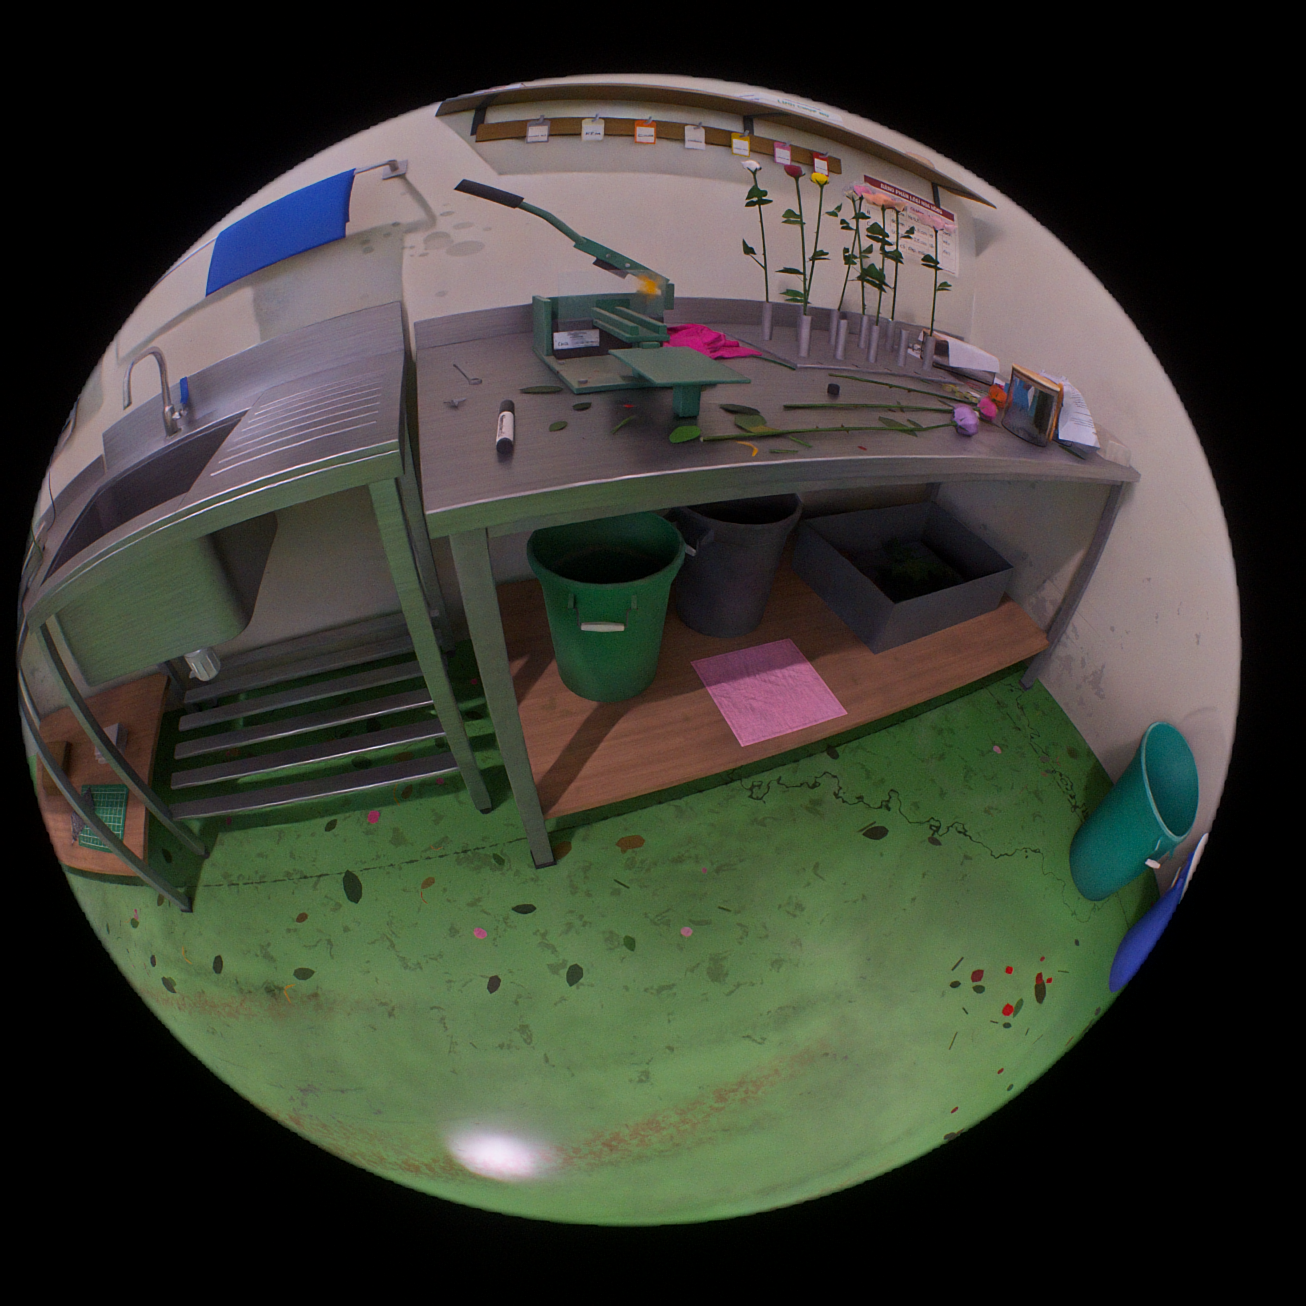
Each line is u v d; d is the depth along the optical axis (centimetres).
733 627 126.9
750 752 107.1
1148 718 100.4
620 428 59.5
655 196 84.6
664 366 59.7
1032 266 83.4
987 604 136.2
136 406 70.8
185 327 65.1
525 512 49.9
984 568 141.0
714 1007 87.1
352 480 58.2
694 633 130.8
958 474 69.9
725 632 128.0
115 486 70.7
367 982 86.1
